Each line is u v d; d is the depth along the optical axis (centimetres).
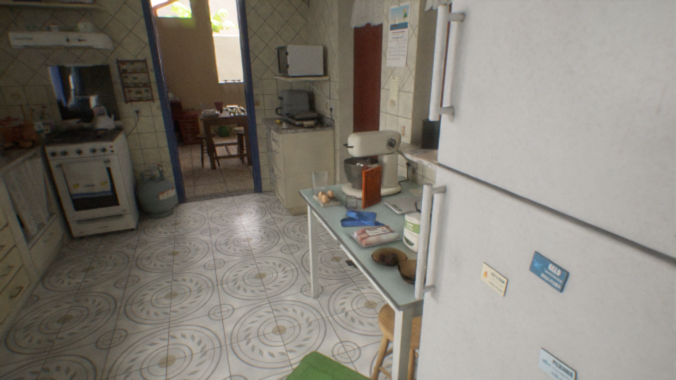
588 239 57.8
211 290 247.0
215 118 489.7
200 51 686.8
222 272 267.7
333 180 365.2
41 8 293.2
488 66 71.9
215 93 721.4
